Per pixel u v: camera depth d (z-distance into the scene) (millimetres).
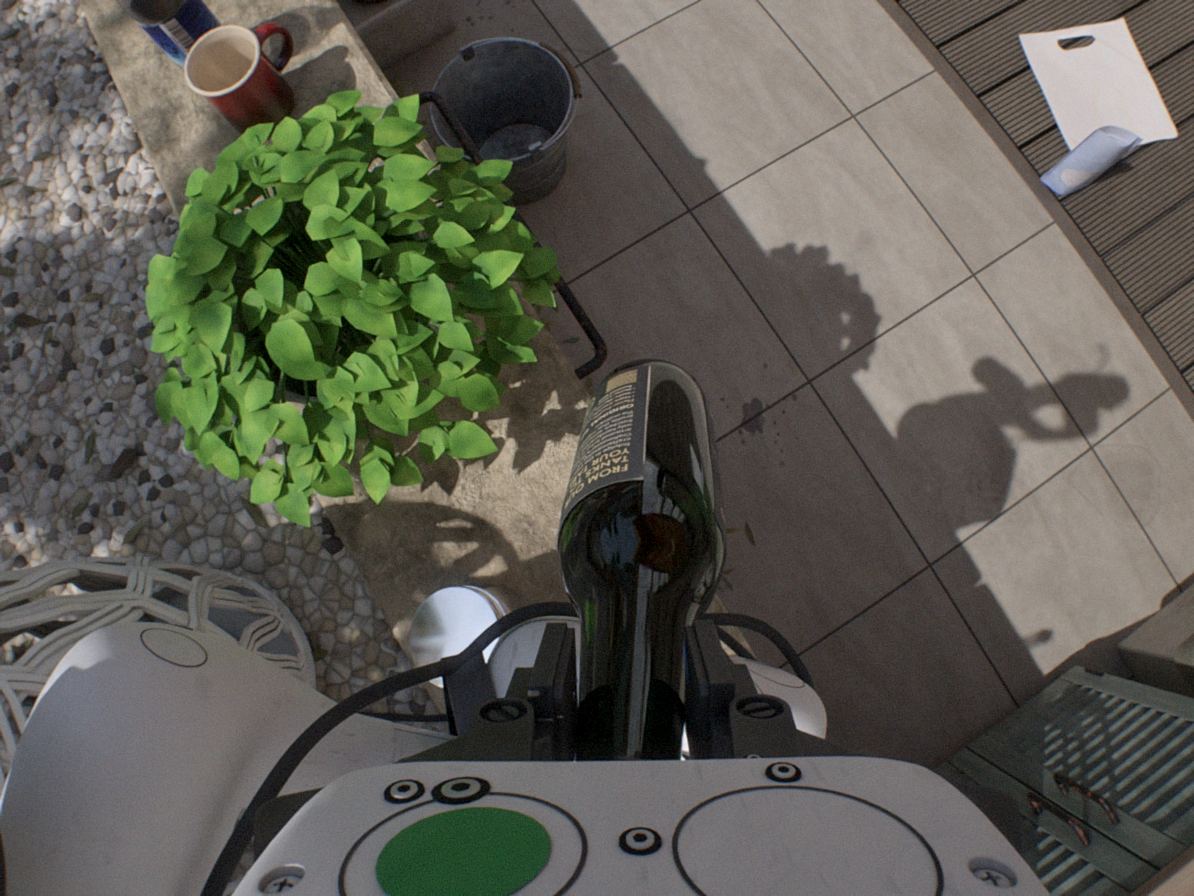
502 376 696
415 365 510
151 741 213
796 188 1464
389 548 679
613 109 1506
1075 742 1043
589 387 1424
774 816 83
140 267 758
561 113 1379
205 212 488
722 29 1523
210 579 594
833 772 95
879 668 1330
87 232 771
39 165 789
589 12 1543
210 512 722
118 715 211
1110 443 1365
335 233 471
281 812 109
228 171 495
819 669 1335
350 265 469
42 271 770
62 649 388
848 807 85
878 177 1460
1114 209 1431
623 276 1454
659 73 1513
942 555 1353
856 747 1312
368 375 496
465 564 674
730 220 1460
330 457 526
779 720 125
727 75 1506
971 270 1425
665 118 1498
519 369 696
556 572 669
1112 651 1310
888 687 1324
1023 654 1319
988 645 1325
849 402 1400
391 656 690
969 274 1424
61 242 769
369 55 760
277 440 724
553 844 78
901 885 68
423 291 499
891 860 73
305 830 83
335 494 550
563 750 140
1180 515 1339
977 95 1482
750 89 1499
